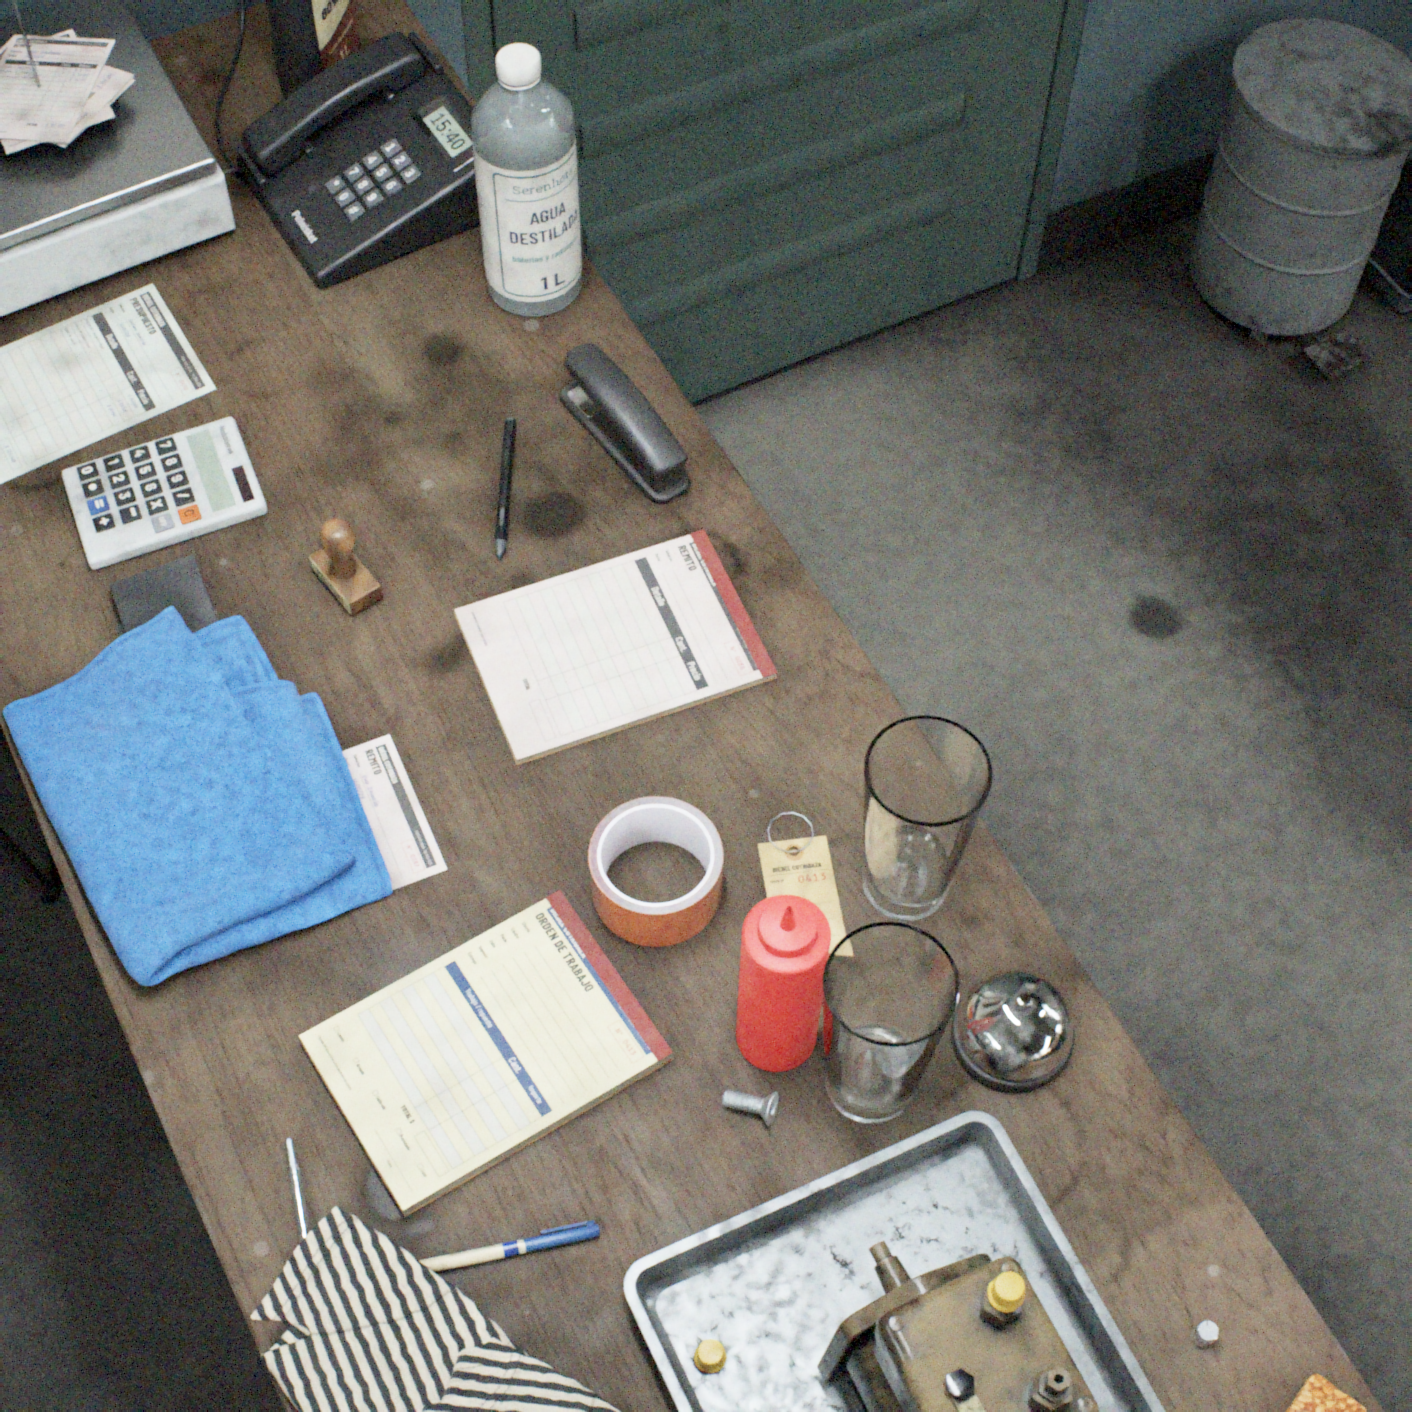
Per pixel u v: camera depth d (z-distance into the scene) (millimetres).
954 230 2932
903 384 2984
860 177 2739
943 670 2705
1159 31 2797
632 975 1415
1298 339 3048
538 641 1561
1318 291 2908
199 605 1562
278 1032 1388
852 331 3002
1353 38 2785
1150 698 2684
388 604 1588
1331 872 2540
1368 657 2724
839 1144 1347
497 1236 1310
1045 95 2791
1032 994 1355
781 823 1483
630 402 1631
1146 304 3083
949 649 2724
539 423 1691
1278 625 2752
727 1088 1369
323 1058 1365
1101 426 2945
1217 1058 2400
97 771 1466
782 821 1484
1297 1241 2273
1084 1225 1316
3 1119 2340
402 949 1424
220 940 1403
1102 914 2506
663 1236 1311
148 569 1605
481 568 1608
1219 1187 1330
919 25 2554
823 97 2580
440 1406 1224
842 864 1465
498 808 1488
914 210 2844
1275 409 2969
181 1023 1390
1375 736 2654
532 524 1632
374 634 1572
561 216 1670
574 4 2262
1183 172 3093
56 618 1578
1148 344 3036
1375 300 3098
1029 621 2751
